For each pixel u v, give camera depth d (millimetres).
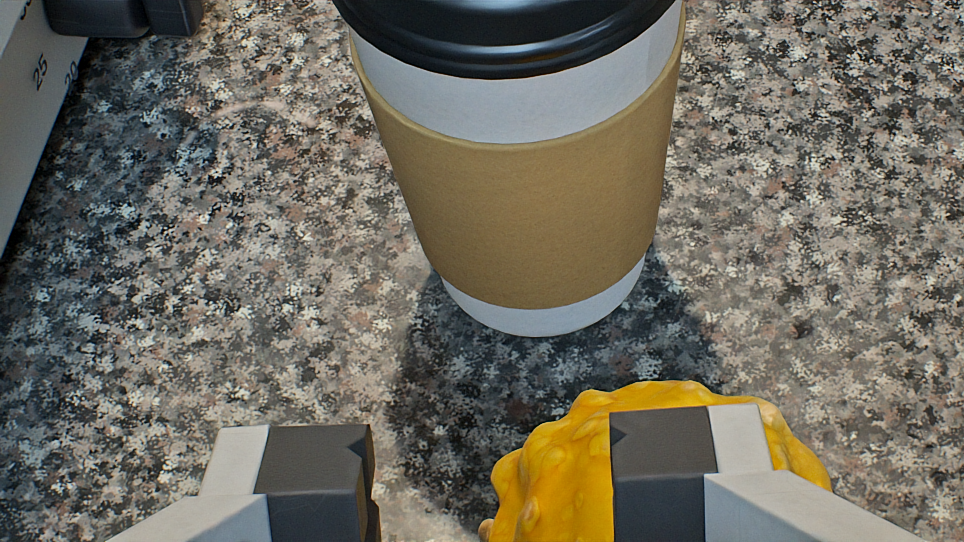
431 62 350
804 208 448
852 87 469
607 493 327
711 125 464
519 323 423
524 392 423
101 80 483
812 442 411
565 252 398
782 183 453
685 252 442
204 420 422
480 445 415
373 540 201
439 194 387
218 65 484
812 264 439
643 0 352
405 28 350
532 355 428
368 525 201
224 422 422
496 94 355
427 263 444
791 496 180
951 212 445
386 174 460
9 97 429
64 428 423
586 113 365
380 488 410
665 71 376
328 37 487
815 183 452
